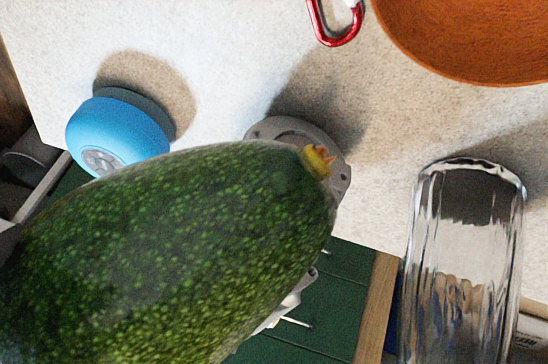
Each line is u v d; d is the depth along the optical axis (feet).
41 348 0.417
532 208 1.302
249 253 0.424
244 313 0.444
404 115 1.195
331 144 1.281
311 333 5.281
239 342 0.476
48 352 0.416
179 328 0.422
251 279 0.431
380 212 1.503
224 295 0.426
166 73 1.327
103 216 0.433
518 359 7.390
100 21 1.257
